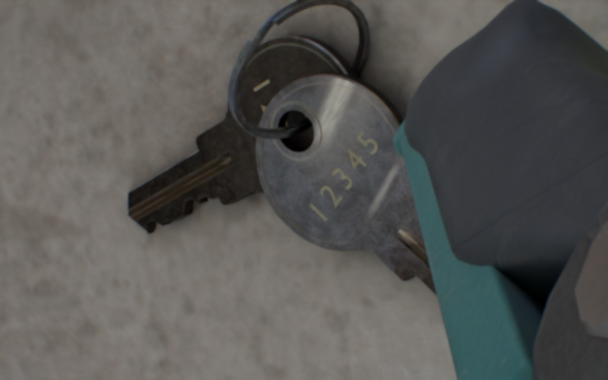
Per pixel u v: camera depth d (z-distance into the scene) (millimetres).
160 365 244
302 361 227
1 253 261
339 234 212
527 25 91
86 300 251
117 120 241
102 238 247
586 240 58
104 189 245
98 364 252
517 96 82
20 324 261
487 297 66
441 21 204
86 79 243
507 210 69
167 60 233
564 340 53
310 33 217
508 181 71
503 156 75
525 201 68
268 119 214
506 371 59
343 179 210
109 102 241
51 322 257
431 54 206
